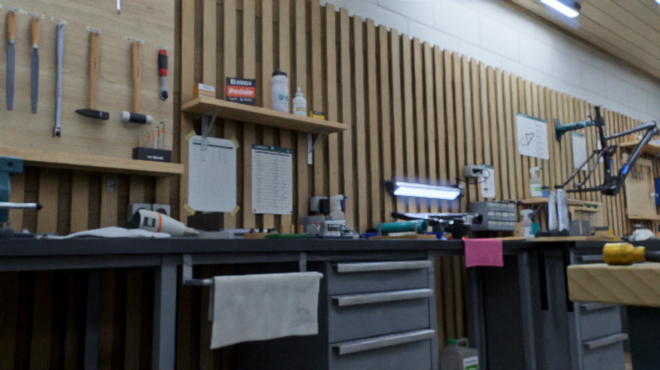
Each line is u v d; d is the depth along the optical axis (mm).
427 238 2013
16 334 1692
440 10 3431
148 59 2007
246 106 2124
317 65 2612
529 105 3946
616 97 5168
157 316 1357
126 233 1337
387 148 2884
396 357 1880
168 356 1348
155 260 1356
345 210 2634
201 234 1576
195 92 2085
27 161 1651
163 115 2022
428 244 1990
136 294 1925
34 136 1730
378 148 2864
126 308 1898
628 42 4895
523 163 3811
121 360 1888
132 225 1650
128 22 1972
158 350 1339
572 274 536
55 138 1769
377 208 2784
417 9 3275
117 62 1929
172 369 1351
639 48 5051
